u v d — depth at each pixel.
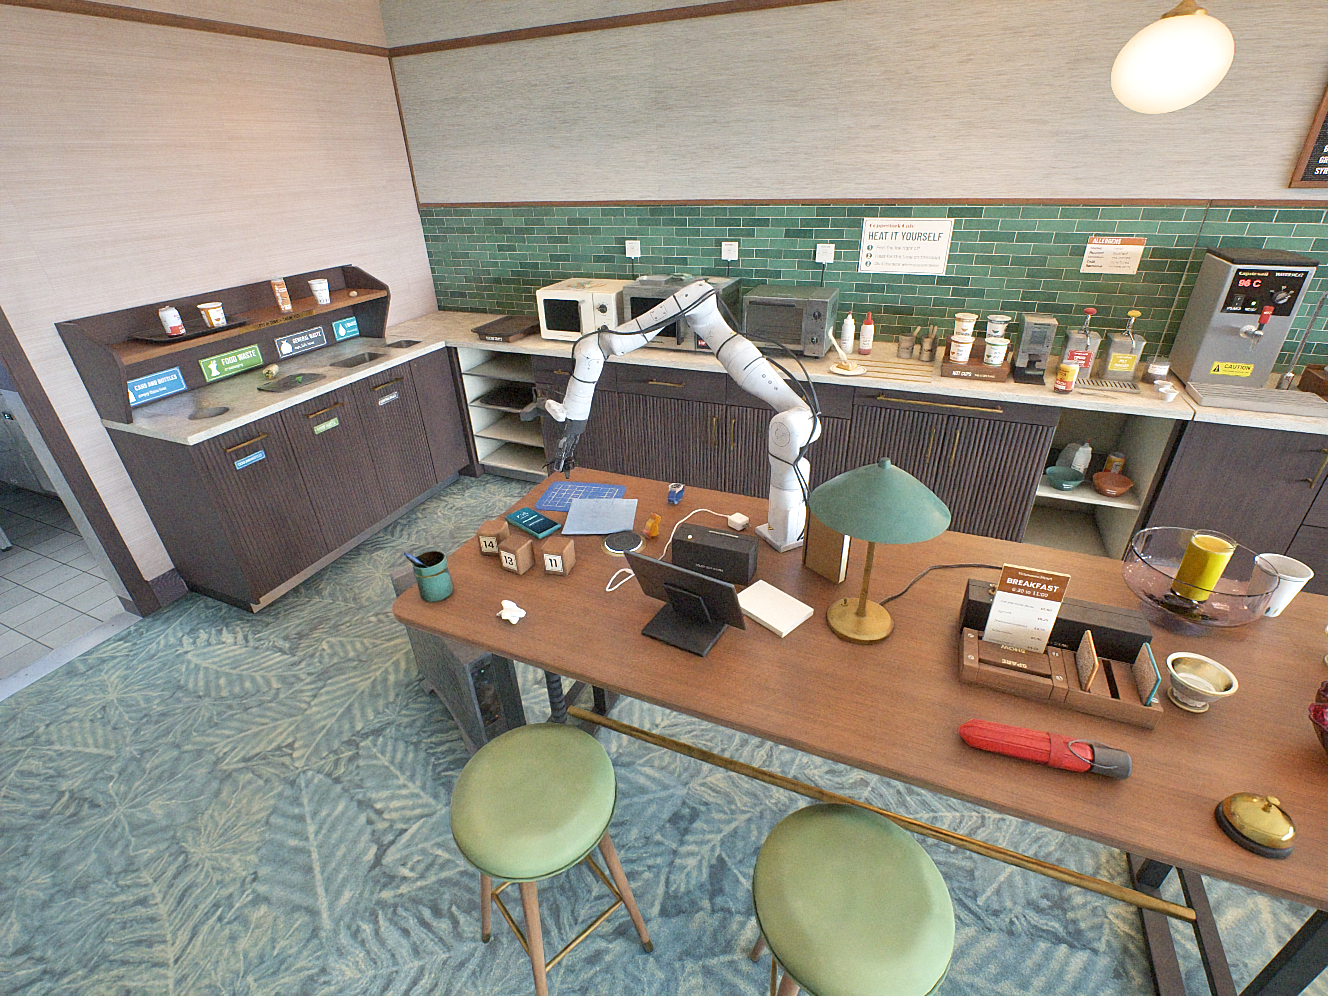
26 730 2.239
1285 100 2.199
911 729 1.052
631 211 3.360
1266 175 2.310
